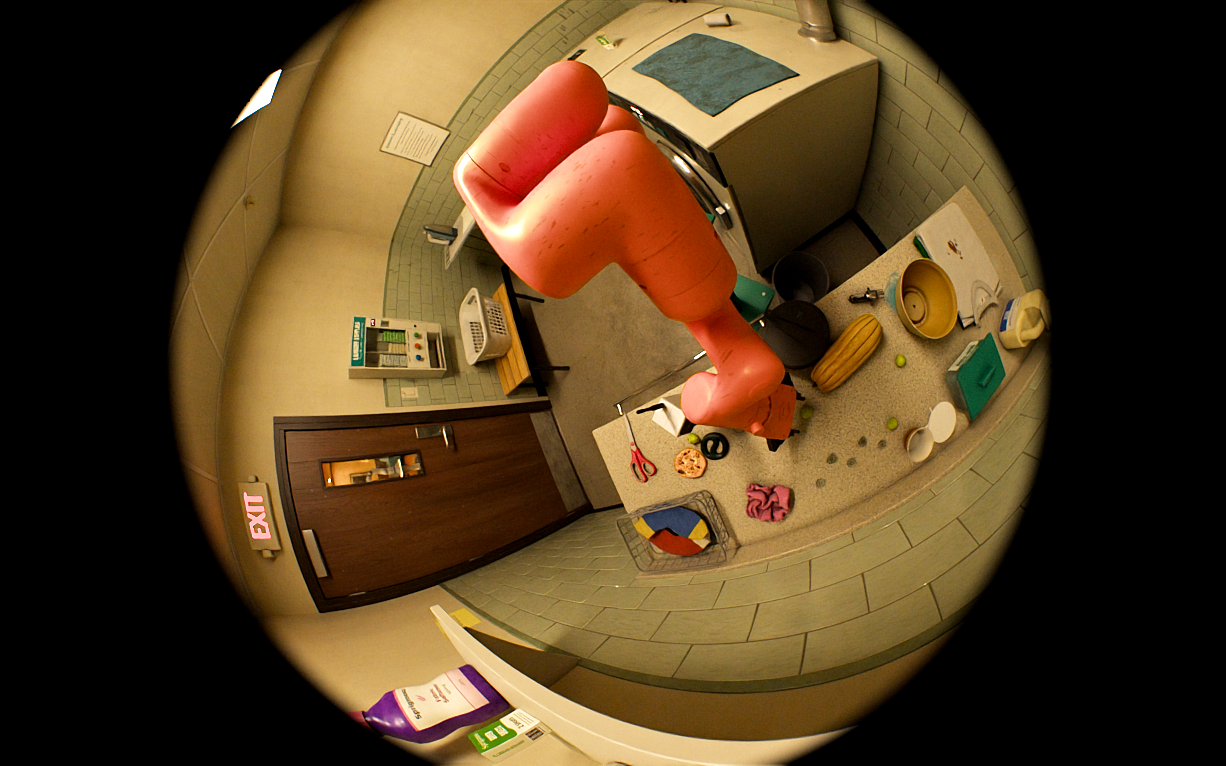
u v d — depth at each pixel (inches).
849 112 12.25
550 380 89.45
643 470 28.06
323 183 32.82
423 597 27.35
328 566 19.07
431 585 33.07
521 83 41.49
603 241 6.44
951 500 5.56
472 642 6.38
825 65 8.14
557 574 32.64
